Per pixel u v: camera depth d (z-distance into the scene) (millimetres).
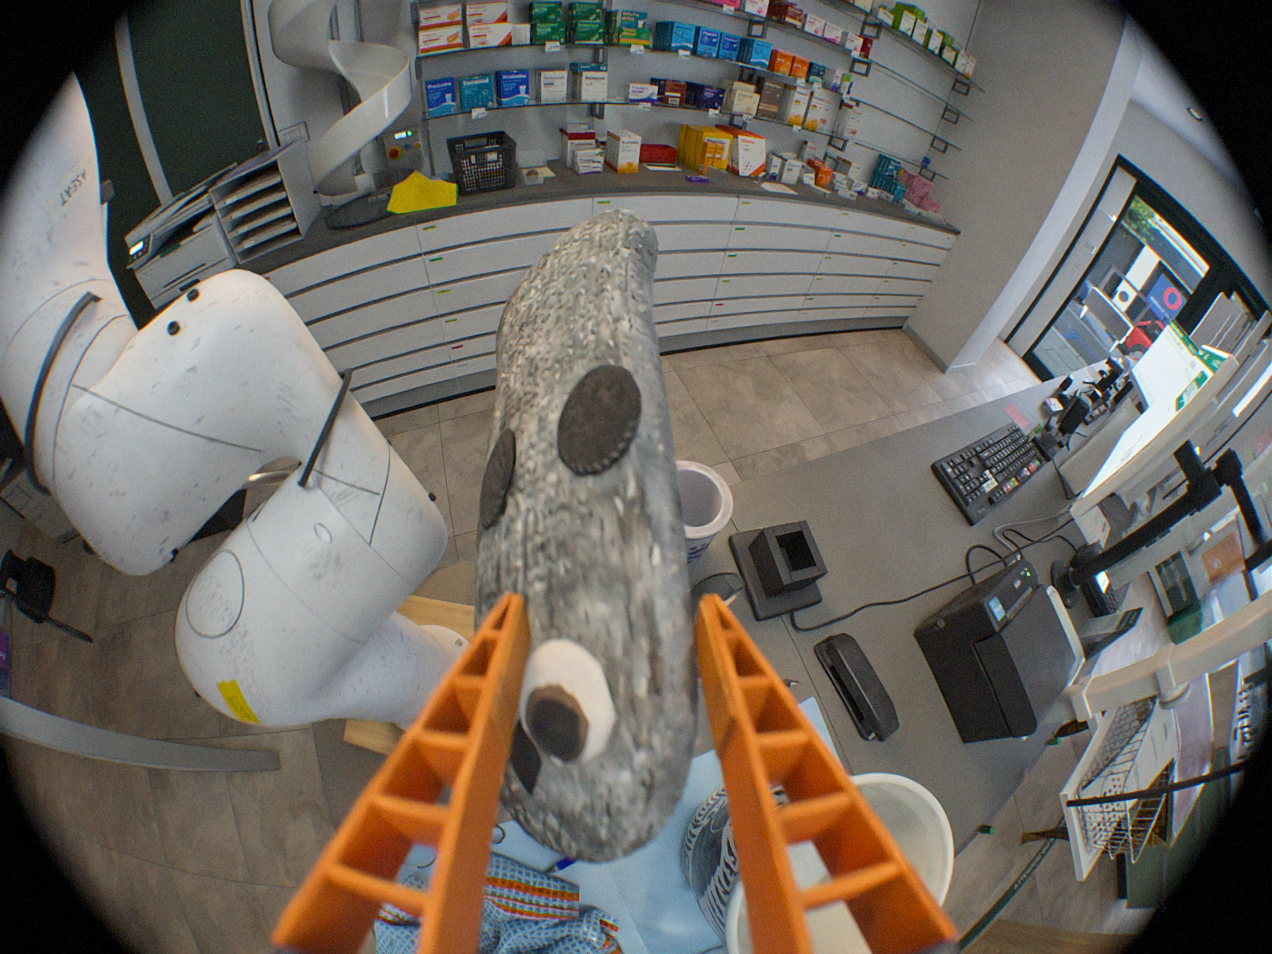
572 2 866
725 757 75
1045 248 1487
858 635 469
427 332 1483
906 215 1700
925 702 416
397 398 1708
